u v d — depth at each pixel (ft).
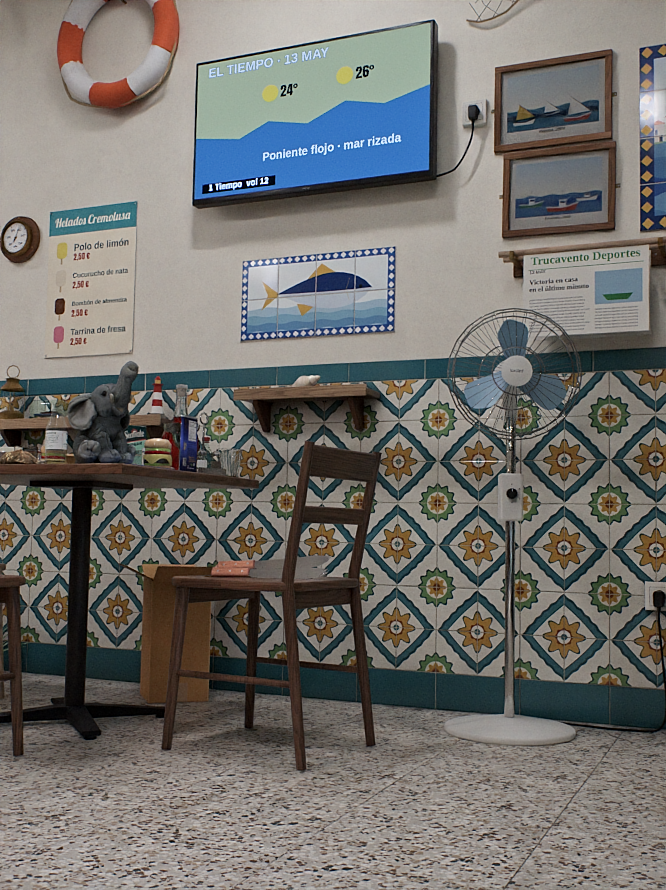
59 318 13.422
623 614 10.362
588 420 10.646
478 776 8.029
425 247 11.506
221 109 12.331
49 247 13.577
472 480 11.084
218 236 12.584
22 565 13.369
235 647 12.057
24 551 13.374
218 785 7.594
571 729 9.697
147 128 13.125
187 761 8.356
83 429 8.857
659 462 10.339
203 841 6.221
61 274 13.464
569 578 10.600
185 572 11.103
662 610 10.203
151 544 12.628
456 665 10.998
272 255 12.267
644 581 10.305
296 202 12.194
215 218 12.620
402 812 6.950
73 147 13.570
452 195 11.428
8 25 14.179
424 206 11.549
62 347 13.366
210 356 12.497
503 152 11.220
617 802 7.324
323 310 11.922
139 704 11.017
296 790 7.491
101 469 8.524
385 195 11.748
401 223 11.643
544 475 10.783
